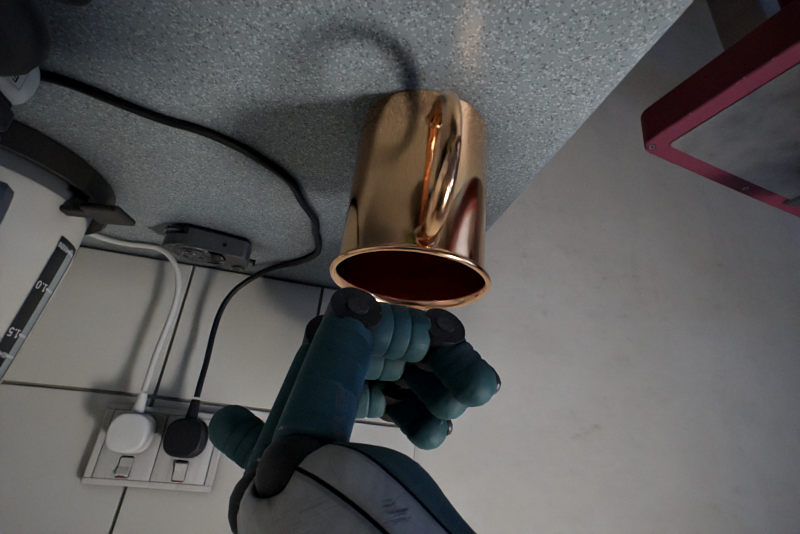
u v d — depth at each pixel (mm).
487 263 634
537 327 616
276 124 287
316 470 82
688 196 781
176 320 502
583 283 661
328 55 233
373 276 281
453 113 183
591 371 611
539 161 297
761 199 376
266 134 297
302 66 241
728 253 754
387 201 223
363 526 76
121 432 419
